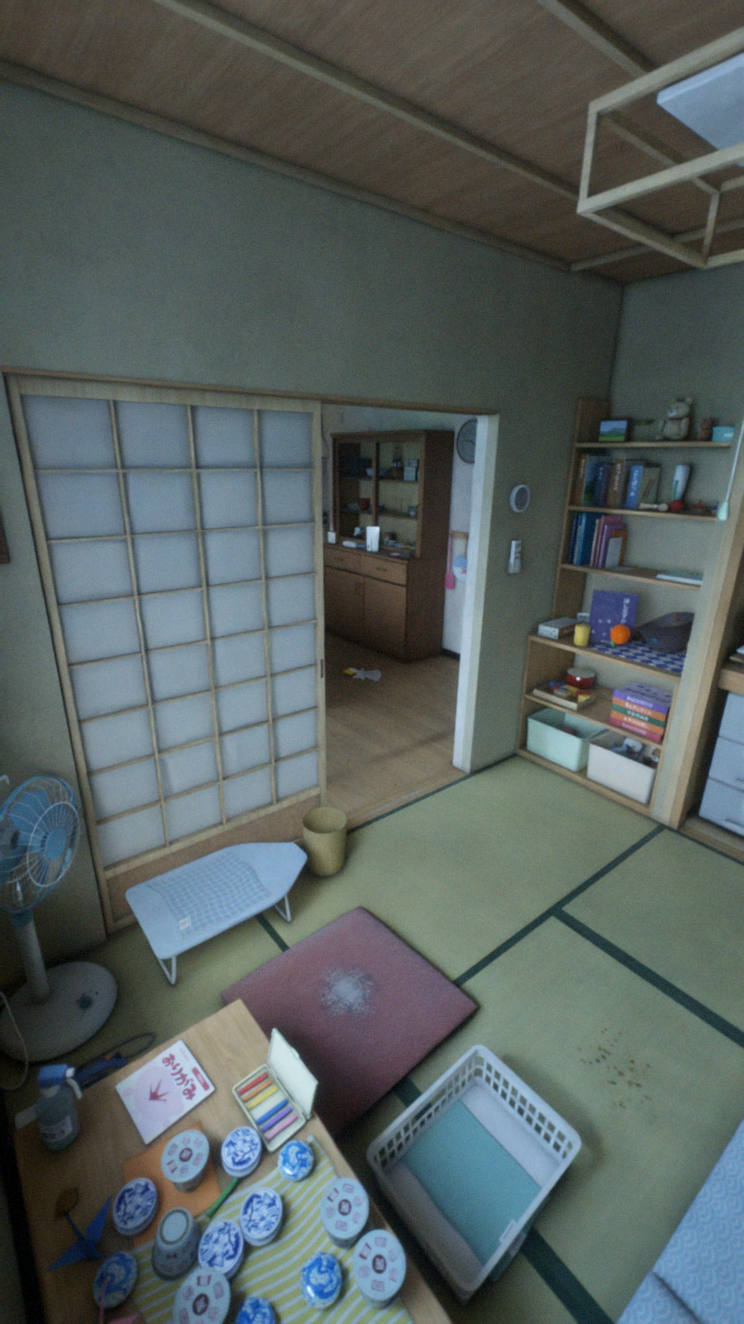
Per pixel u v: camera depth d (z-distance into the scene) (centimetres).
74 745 189.4
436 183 189.3
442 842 271.5
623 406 309.2
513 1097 157.5
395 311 216.3
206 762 226.2
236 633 218.3
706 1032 182.7
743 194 194.6
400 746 362.0
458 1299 123.9
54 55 130.6
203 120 155.2
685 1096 164.2
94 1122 123.9
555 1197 141.4
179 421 184.8
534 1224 136.4
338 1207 105.4
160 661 203.0
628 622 301.8
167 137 157.0
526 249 246.4
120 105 147.8
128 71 135.7
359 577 531.0
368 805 299.6
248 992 187.4
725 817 282.2
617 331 302.8
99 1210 109.5
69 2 115.2
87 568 179.9
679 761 274.5
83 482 172.6
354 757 348.1
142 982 197.7
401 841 271.8
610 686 348.9
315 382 204.1
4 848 159.7
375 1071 163.4
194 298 172.3
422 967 197.4
